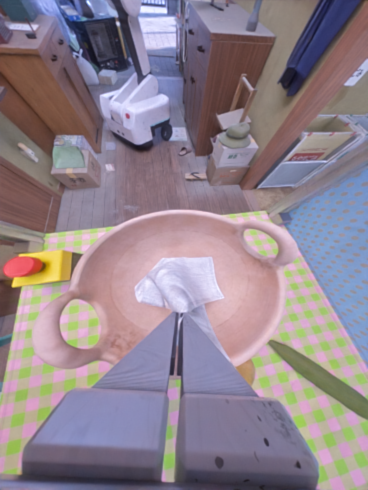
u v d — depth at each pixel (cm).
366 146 15.1
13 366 19.2
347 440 18.3
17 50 75.7
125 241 20.0
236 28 76.3
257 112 99.0
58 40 98.3
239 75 89.1
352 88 82.8
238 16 86.3
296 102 71.5
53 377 19.0
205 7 90.2
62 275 19.8
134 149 147.6
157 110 120.7
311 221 25.1
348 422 19.0
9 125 84.9
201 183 134.3
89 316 22.1
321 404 19.6
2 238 21.3
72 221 110.6
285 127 78.5
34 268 17.4
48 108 102.3
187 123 157.9
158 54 246.3
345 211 20.1
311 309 24.4
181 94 198.4
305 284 26.1
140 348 5.2
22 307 22.0
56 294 23.0
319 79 59.6
